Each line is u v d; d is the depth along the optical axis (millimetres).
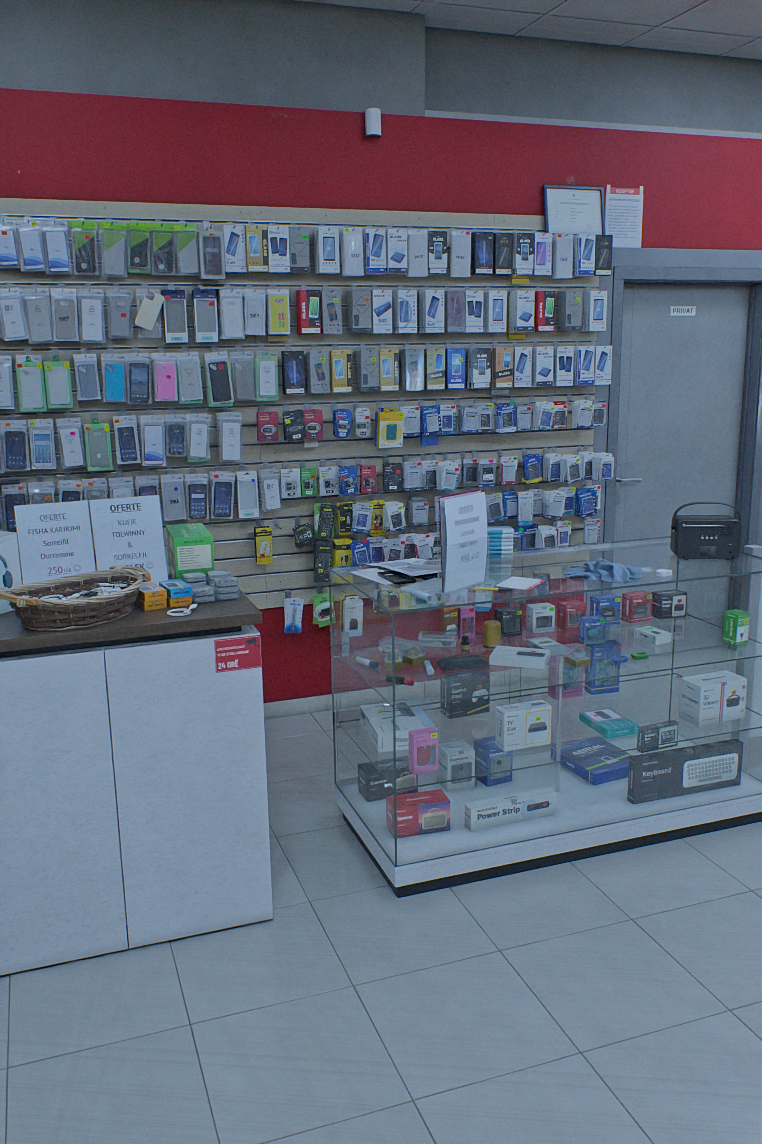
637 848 3418
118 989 2704
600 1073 2363
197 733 2800
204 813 2859
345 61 4307
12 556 2819
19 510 2859
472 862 3162
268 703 4660
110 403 4124
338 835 3544
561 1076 2355
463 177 4453
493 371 4601
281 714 4694
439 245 4377
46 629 2615
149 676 2717
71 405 3988
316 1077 2365
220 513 4293
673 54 4996
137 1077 2374
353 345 4438
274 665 4642
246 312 4149
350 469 4387
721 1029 2508
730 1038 2475
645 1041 2469
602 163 4668
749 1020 2540
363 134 4262
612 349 4883
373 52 4339
